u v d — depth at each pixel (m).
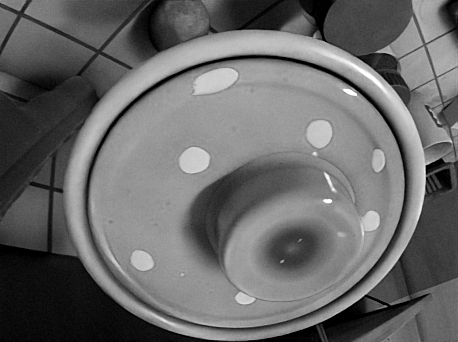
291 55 0.077
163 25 0.273
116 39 0.328
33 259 0.284
